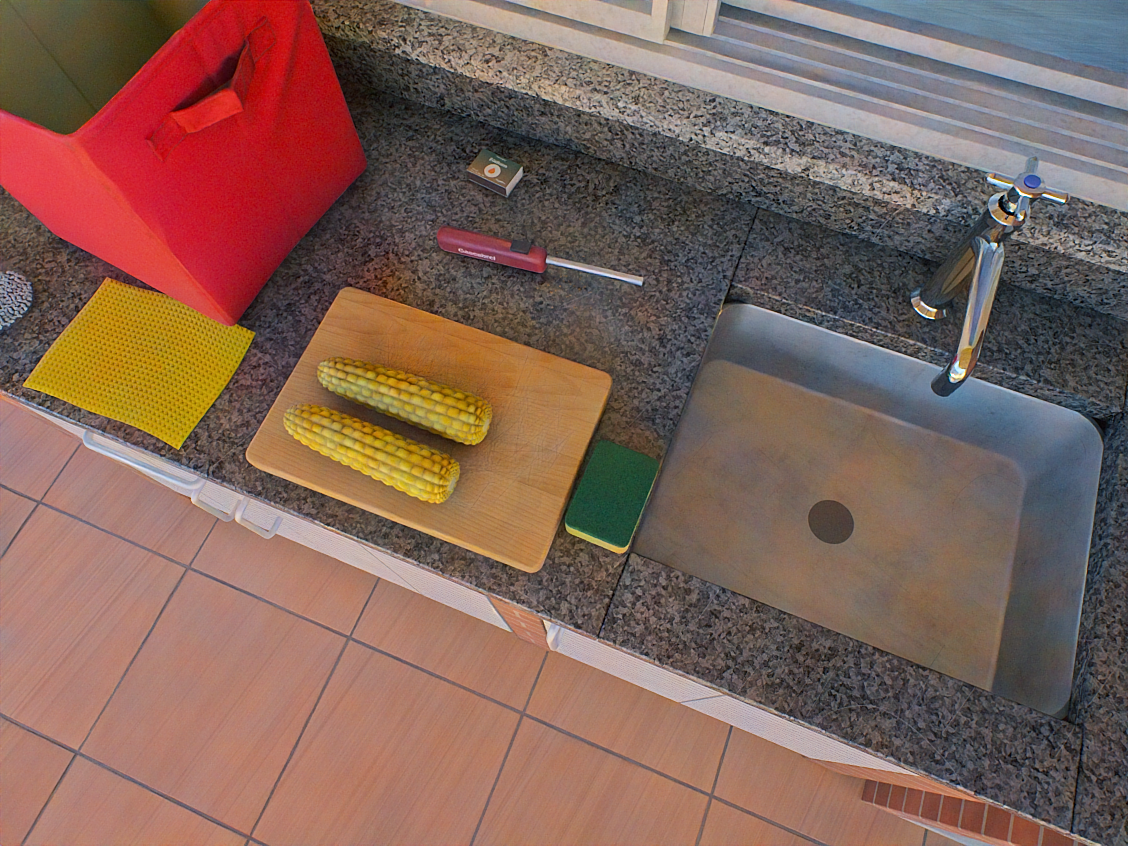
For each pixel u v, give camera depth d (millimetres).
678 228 846
